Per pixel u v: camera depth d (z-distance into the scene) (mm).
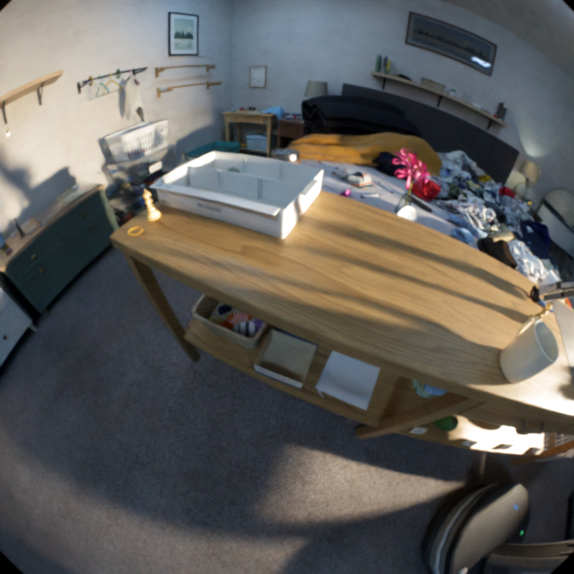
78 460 535
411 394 705
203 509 550
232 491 622
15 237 762
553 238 1325
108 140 1146
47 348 858
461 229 803
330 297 354
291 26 1475
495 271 442
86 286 1204
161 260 384
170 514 504
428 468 669
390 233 491
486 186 1328
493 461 612
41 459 440
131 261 485
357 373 760
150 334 1048
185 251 404
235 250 413
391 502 585
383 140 1294
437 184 1080
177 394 868
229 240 431
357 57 1551
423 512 524
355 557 418
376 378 749
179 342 827
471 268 437
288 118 2124
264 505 594
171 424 774
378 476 674
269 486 650
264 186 512
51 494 338
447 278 405
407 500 580
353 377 751
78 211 1033
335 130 1464
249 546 460
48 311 1011
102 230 1279
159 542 396
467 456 670
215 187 569
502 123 1198
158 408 810
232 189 553
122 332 1030
